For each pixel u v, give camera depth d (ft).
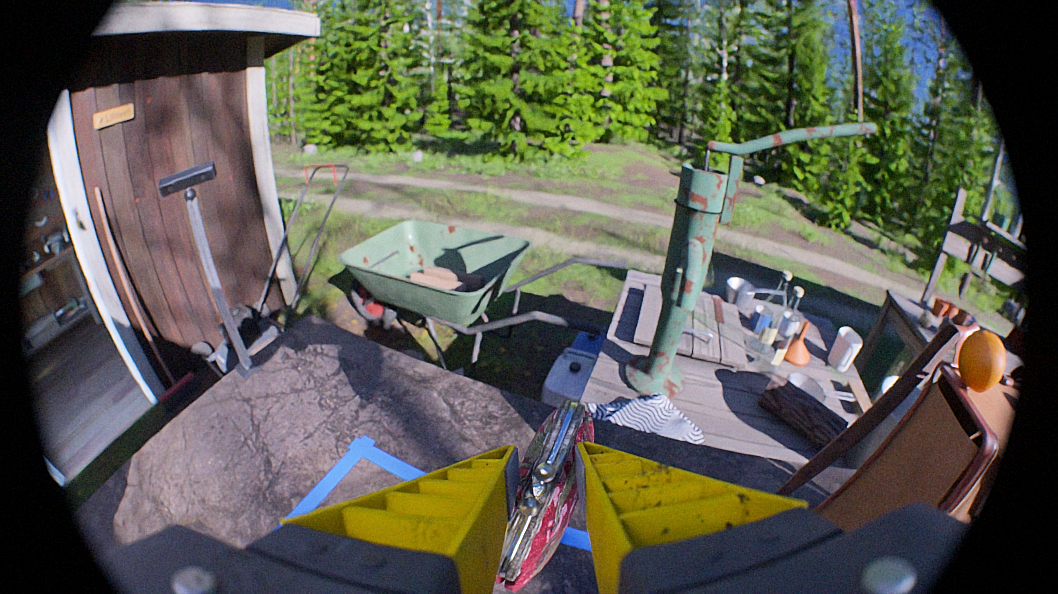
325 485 1.478
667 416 2.931
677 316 2.924
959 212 2.407
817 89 20.449
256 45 4.672
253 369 2.086
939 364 0.499
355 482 1.529
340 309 7.630
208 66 3.950
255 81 5.070
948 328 0.519
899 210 19.971
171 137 3.832
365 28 23.151
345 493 1.463
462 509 0.245
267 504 1.294
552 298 8.284
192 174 1.375
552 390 4.760
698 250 2.416
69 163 1.940
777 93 24.459
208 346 5.504
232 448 1.526
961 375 0.410
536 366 6.339
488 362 6.366
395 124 26.933
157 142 3.578
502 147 21.188
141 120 3.069
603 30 21.925
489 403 2.089
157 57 2.828
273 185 6.487
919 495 0.417
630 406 3.000
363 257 5.850
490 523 0.249
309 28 4.943
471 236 6.455
